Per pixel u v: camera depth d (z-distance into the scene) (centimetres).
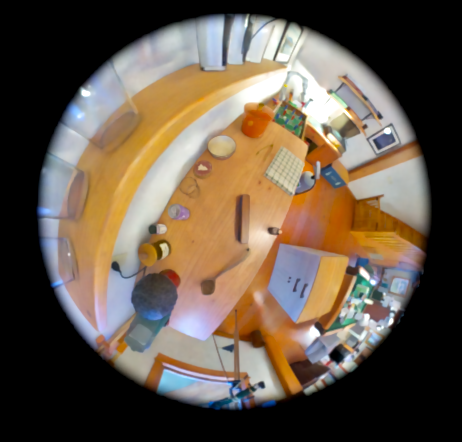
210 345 83.2
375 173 95.2
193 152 45.9
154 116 7.9
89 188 5.8
